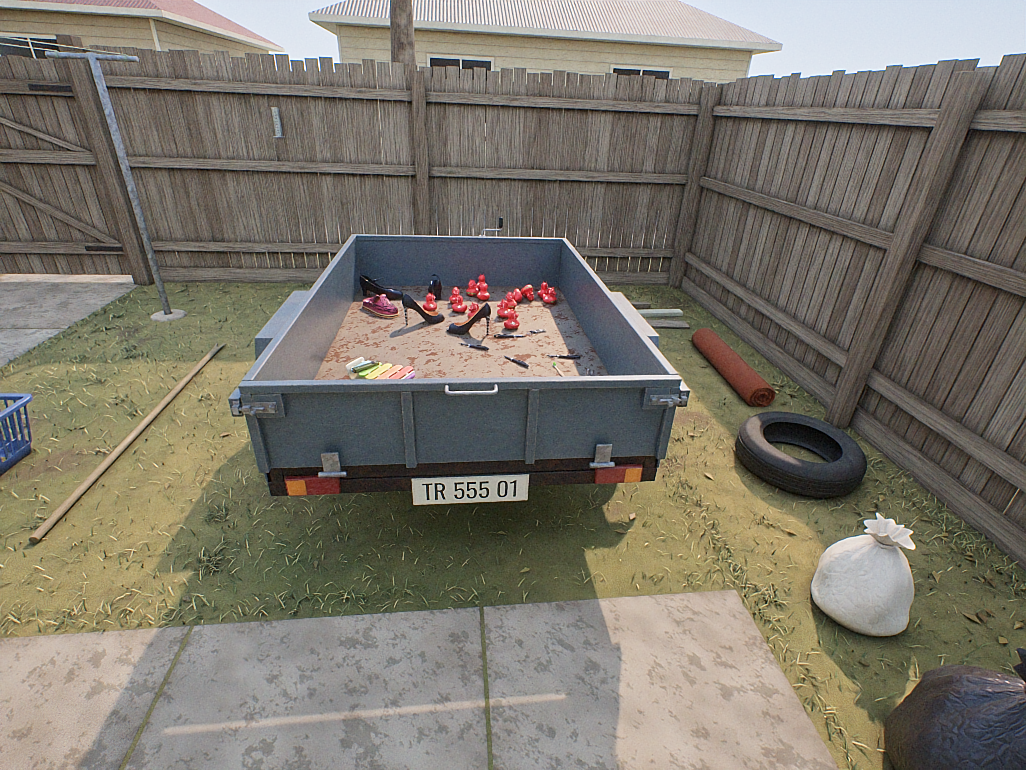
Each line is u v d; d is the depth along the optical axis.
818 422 2.633
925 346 2.455
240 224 4.454
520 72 4.151
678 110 4.369
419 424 1.567
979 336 2.200
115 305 4.017
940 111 2.228
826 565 1.771
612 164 4.559
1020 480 2.005
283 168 4.245
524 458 1.672
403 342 2.448
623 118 4.394
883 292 2.541
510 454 1.658
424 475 1.683
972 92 2.116
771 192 3.626
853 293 2.898
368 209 4.511
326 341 2.303
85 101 3.824
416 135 4.172
